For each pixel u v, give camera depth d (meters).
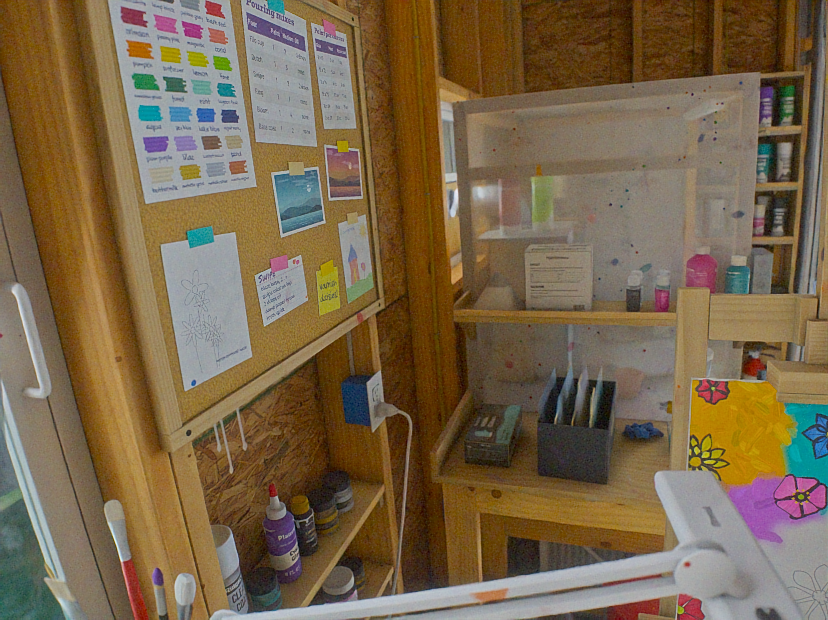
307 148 0.858
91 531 0.594
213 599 0.674
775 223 2.529
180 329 0.603
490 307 1.478
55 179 0.503
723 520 0.447
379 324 1.532
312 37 0.864
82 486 0.584
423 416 1.854
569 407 1.443
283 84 0.787
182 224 0.605
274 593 0.867
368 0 1.424
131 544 0.618
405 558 1.761
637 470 1.326
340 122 0.961
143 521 0.597
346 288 0.995
